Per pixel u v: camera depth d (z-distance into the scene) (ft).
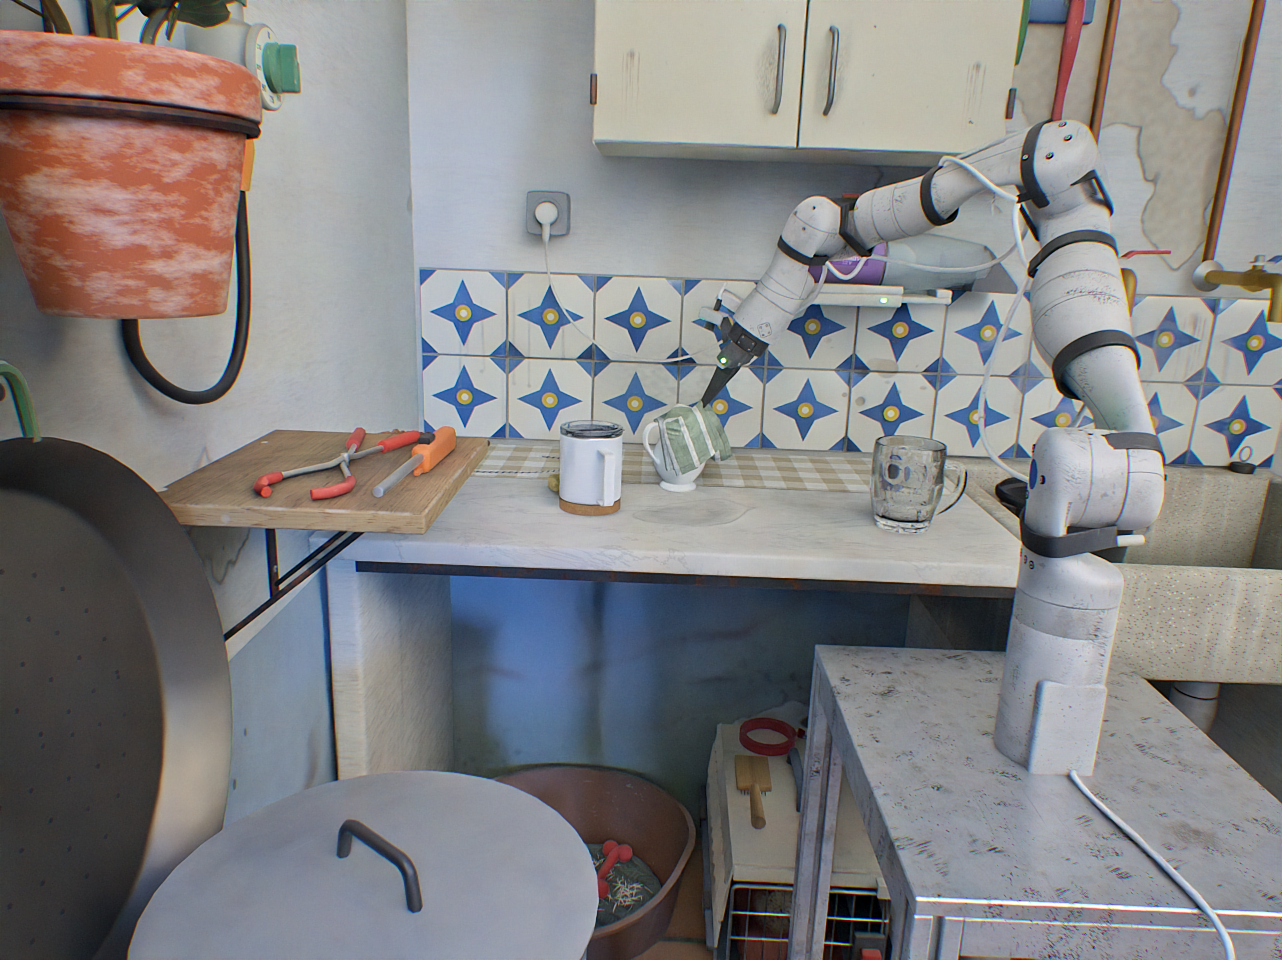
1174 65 5.101
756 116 4.384
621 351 5.524
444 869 2.065
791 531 4.133
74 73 1.579
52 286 1.755
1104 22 5.044
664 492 4.673
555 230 5.233
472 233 5.394
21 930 1.951
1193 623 3.854
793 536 4.066
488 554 3.825
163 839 2.424
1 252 2.047
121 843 2.299
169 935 1.888
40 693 2.064
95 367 2.402
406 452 3.247
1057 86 4.994
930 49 4.296
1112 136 5.200
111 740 2.294
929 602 5.445
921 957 2.411
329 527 2.592
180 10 1.806
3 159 1.671
